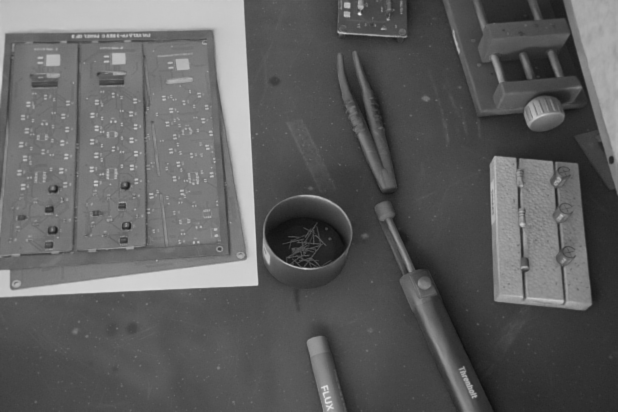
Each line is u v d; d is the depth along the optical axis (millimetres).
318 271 501
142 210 542
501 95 584
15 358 490
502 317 526
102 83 591
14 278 513
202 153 570
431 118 604
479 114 600
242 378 493
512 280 526
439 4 663
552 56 612
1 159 554
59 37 611
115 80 593
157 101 590
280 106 600
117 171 556
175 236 535
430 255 545
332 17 648
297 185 566
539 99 579
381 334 514
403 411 490
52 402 478
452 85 621
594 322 529
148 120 581
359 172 575
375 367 503
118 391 484
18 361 489
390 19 638
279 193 561
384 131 595
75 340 498
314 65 622
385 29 632
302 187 565
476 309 528
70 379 486
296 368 498
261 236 543
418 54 635
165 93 594
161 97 592
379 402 492
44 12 627
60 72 595
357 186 569
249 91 605
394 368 503
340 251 537
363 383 497
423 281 507
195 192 554
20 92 583
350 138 590
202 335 505
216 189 556
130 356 495
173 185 555
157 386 487
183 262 526
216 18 638
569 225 550
